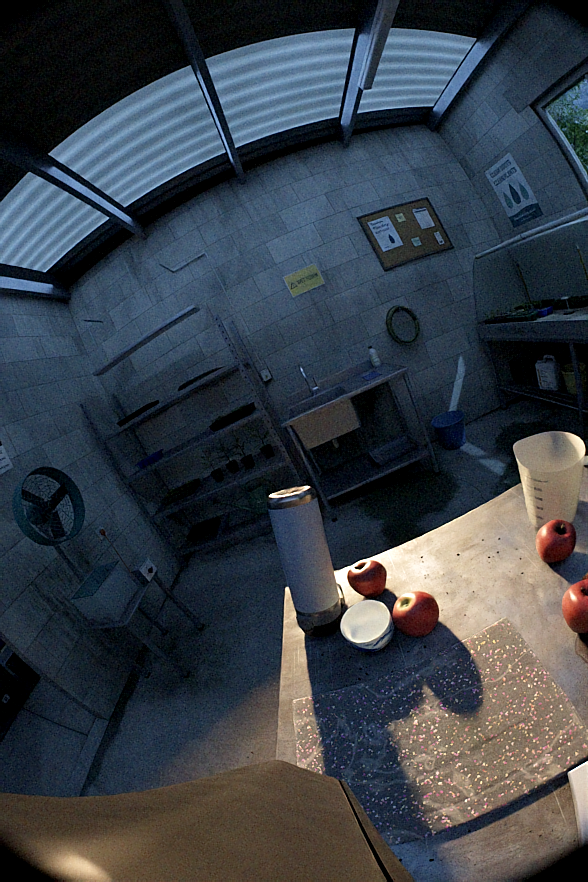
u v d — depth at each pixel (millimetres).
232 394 2484
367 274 2171
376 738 217
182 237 2090
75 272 2187
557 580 278
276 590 1716
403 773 159
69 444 1835
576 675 150
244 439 2597
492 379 2381
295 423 1983
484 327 2086
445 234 2011
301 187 1953
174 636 1603
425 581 427
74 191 1071
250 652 1299
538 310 1586
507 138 1089
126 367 2423
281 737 261
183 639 1552
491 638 269
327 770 194
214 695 1075
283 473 2682
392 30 527
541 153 933
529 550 355
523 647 229
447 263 2102
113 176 1359
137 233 1933
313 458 2564
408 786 140
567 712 118
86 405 2169
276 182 1940
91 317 2283
